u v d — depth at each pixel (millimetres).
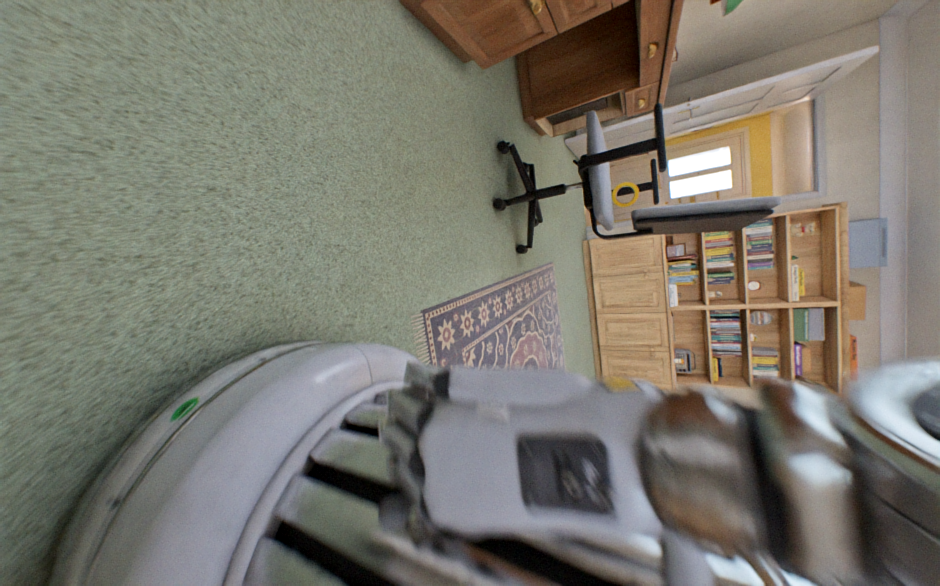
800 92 2581
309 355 397
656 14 1053
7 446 310
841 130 2699
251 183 525
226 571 263
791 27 2460
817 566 103
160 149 427
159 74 432
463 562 201
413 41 962
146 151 415
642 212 1165
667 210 1125
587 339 3335
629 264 3257
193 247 451
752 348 3091
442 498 156
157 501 268
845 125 2684
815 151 2800
